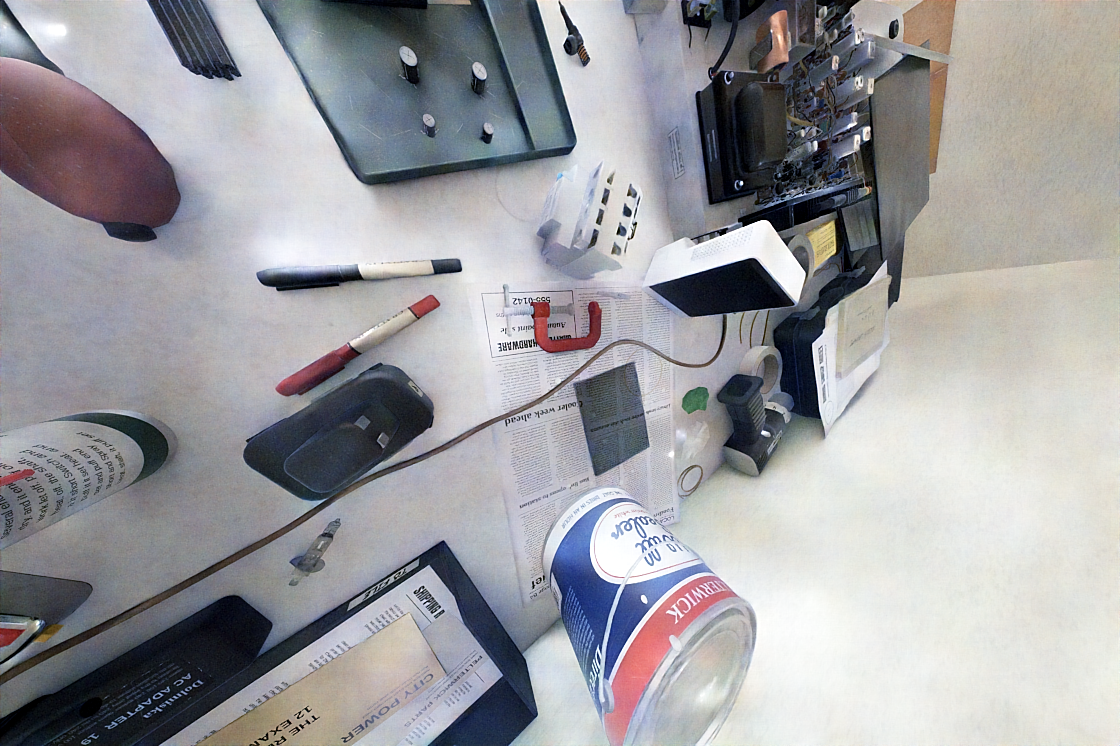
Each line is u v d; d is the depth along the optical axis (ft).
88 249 0.501
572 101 0.893
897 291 2.586
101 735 0.534
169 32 0.471
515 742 0.984
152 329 0.551
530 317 0.938
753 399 1.440
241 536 0.665
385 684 0.853
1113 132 2.195
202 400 0.599
